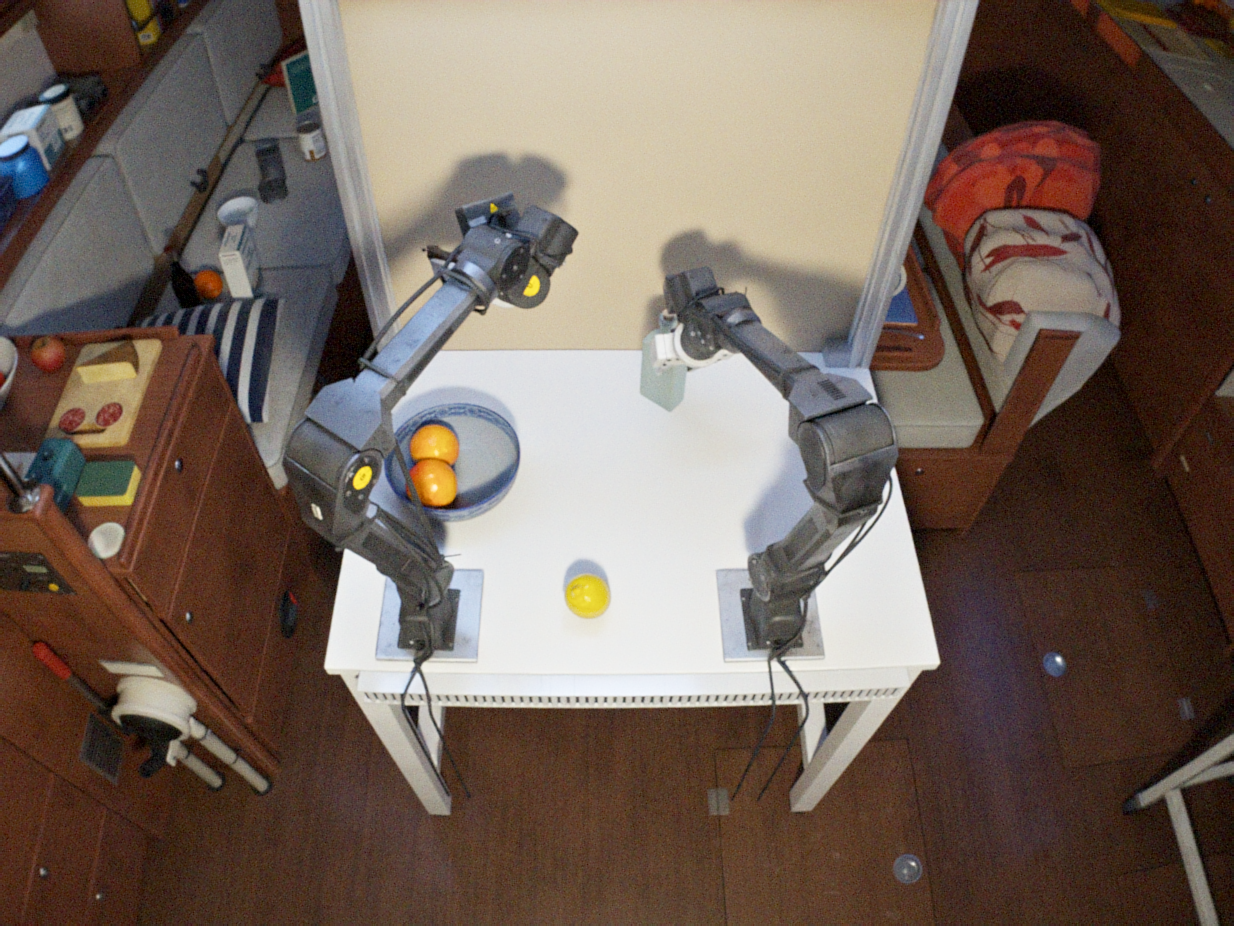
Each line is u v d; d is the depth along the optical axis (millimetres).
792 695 1145
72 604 1187
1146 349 2428
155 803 1692
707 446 1381
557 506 1305
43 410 1356
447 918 1652
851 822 1791
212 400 1506
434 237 1306
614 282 1387
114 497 1220
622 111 1141
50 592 1152
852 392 861
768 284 1392
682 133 1169
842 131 1163
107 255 1876
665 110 1140
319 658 2011
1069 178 1733
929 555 2222
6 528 1019
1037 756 1873
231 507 1594
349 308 2434
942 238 2169
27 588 1130
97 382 1379
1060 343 1665
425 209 1264
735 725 1935
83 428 1329
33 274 1583
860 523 896
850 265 1359
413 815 1788
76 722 1414
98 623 1235
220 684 1525
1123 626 2083
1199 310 2143
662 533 1279
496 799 1818
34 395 1378
